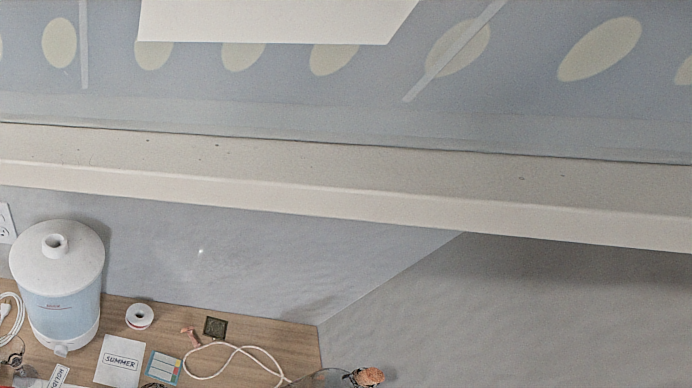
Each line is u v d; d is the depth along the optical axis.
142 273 0.677
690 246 0.142
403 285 0.507
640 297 0.274
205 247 0.567
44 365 0.706
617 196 0.141
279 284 0.610
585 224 0.144
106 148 0.184
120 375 0.681
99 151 0.183
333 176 0.160
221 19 0.130
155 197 0.185
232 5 0.126
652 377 0.261
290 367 0.661
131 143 0.184
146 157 0.177
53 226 0.530
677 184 0.141
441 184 0.152
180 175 0.169
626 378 0.274
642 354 0.268
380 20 0.121
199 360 0.683
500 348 0.366
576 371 0.303
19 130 0.198
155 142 0.183
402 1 0.115
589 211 0.140
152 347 0.705
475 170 0.154
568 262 0.323
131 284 0.724
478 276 0.402
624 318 0.281
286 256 0.542
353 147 0.168
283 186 0.161
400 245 0.472
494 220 0.152
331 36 0.128
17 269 0.502
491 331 0.377
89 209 0.549
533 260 0.351
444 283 0.443
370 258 0.506
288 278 0.589
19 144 0.192
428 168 0.157
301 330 0.696
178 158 0.175
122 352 0.704
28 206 0.576
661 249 0.147
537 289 0.343
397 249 0.479
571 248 0.323
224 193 0.172
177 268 0.636
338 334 0.631
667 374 0.254
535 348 0.336
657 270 0.268
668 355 0.255
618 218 0.139
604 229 0.144
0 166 0.191
